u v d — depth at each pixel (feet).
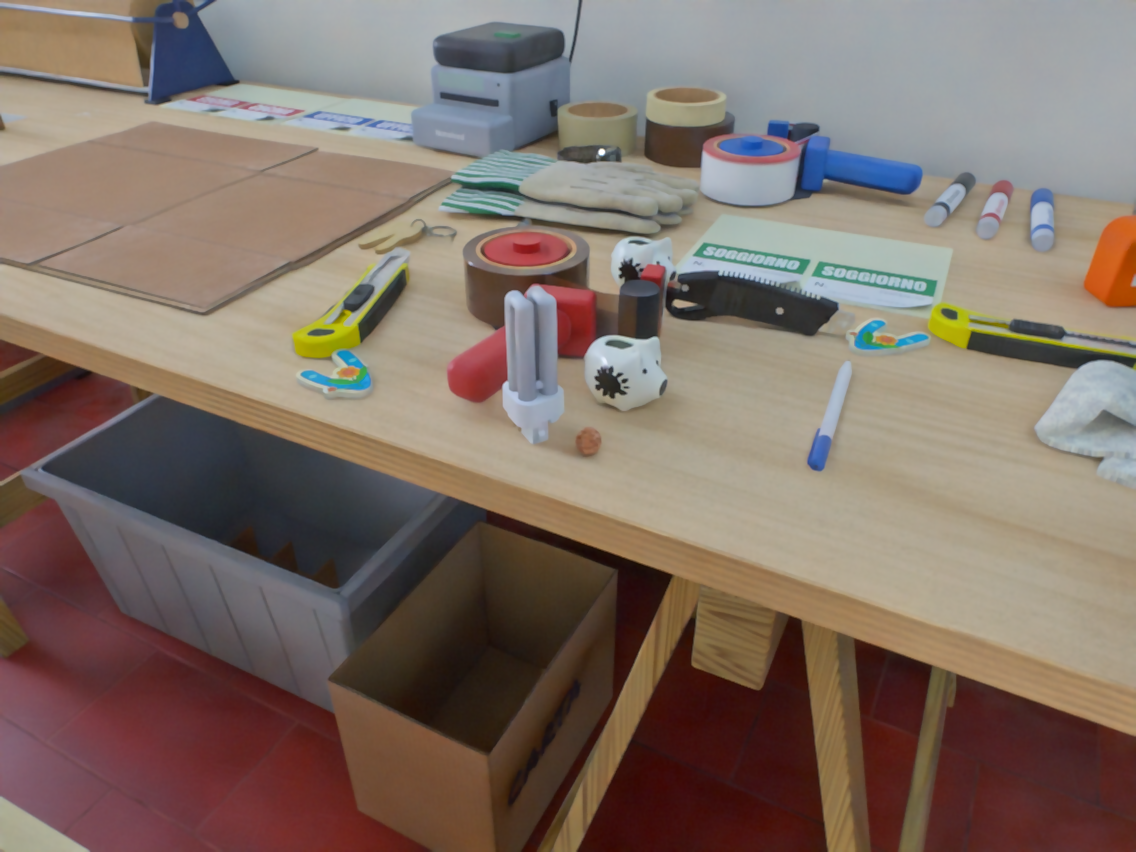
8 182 3.223
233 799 3.844
